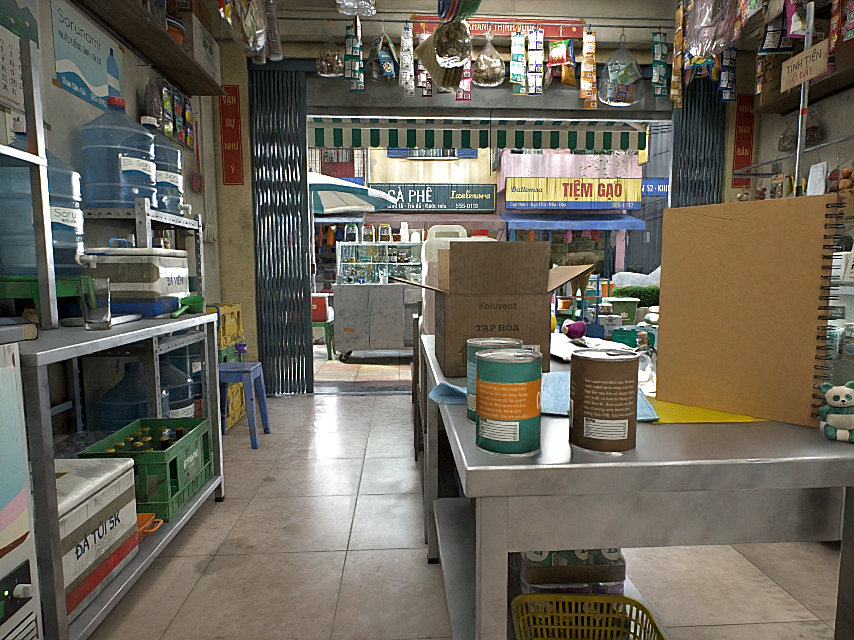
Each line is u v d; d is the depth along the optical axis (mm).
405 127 5561
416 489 2295
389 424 3280
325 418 3421
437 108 4082
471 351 687
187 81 3119
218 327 3054
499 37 3744
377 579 1623
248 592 1560
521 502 627
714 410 751
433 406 1656
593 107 3722
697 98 4039
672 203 4111
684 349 776
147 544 1619
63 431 2079
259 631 1390
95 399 2299
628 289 7570
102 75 2374
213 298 3767
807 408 669
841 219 3298
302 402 3846
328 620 1433
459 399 797
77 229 1665
